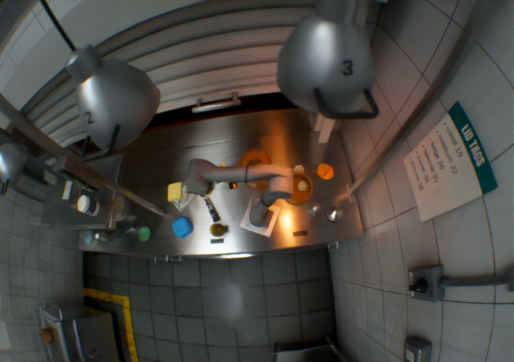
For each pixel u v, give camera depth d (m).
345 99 0.261
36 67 0.249
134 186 1.083
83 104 0.221
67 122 0.637
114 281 1.730
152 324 1.560
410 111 0.477
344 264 1.248
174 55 0.527
